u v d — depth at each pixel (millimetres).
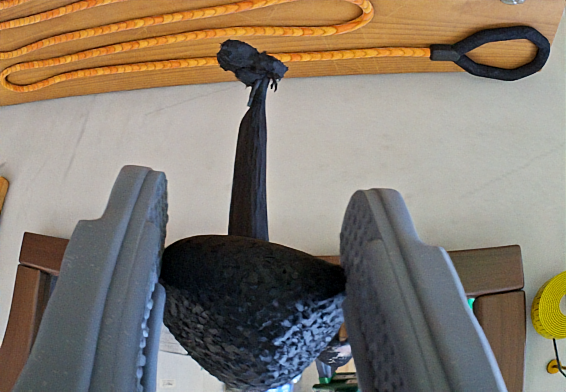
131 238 71
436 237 314
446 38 363
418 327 64
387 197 99
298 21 354
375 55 376
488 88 395
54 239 321
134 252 68
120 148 404
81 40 370
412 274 76
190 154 389
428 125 377
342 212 337
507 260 271
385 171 355
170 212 354
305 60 386
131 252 68
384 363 71
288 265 94
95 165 395
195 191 364
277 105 412
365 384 73
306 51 387
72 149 412
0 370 241
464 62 371
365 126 385
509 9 323
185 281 91
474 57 382
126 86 437
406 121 383
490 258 274
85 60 397
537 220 308
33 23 340
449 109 385
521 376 212
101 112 439
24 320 269
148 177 89
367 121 388
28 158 414
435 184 342
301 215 340
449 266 80
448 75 410
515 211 316
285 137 388
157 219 88
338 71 411
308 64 403
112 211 76
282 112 406
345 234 112
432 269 78
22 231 355
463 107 385
